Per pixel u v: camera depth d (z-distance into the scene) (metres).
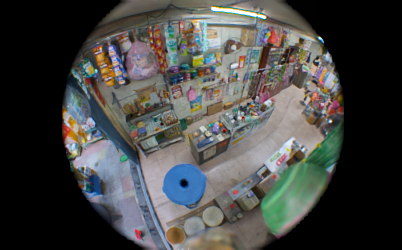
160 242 1.524
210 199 2.219
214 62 2.491
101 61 0.827
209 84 3.098
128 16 1.018
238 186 2.028
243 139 3.107
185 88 2.805
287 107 4.189
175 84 2.448
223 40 2.387
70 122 0.581
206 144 2.282
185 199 1.539
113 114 2.195
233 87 3.658
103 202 1.900
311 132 3.298
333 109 0.747
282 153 2.096
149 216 1.895
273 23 2.285
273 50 3.236
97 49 0.729
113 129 2.045
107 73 0.940
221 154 2.962
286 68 1.941
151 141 2.483
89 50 1.081
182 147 3.108
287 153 2.084
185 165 1.919
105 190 2.124
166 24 1.464
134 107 2.384
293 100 4.523
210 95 3.389
